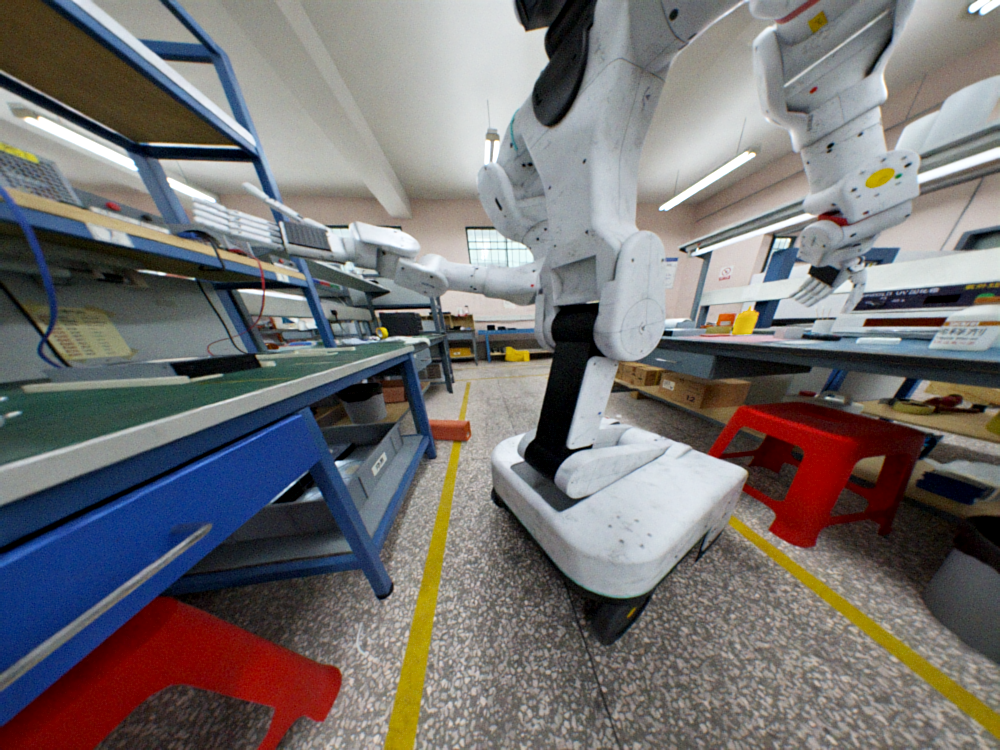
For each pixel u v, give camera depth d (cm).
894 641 48.4
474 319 435.3
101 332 56.0
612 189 34.4
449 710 41.8
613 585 41.3
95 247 47.0
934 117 69.2
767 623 52.0
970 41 174.8
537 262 50.1
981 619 45.6
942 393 182.7
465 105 210.4
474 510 87.0
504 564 67.0
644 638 50.3
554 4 30.6
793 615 53.2
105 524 17.8
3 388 38.3
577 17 29.8
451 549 72.1
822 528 67.3
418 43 163.2
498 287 51.9
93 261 48.6
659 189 358.9
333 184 316.6
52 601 15.4
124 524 18.6
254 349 93.4
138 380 35.4
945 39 172.9
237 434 29.1
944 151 65.9
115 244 40.0
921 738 37.4
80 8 39.1
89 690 22.2
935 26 164.7
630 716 40.5
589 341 43.8
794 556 66.2
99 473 18.6
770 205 311.9
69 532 16.2
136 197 319.9
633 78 27.8
